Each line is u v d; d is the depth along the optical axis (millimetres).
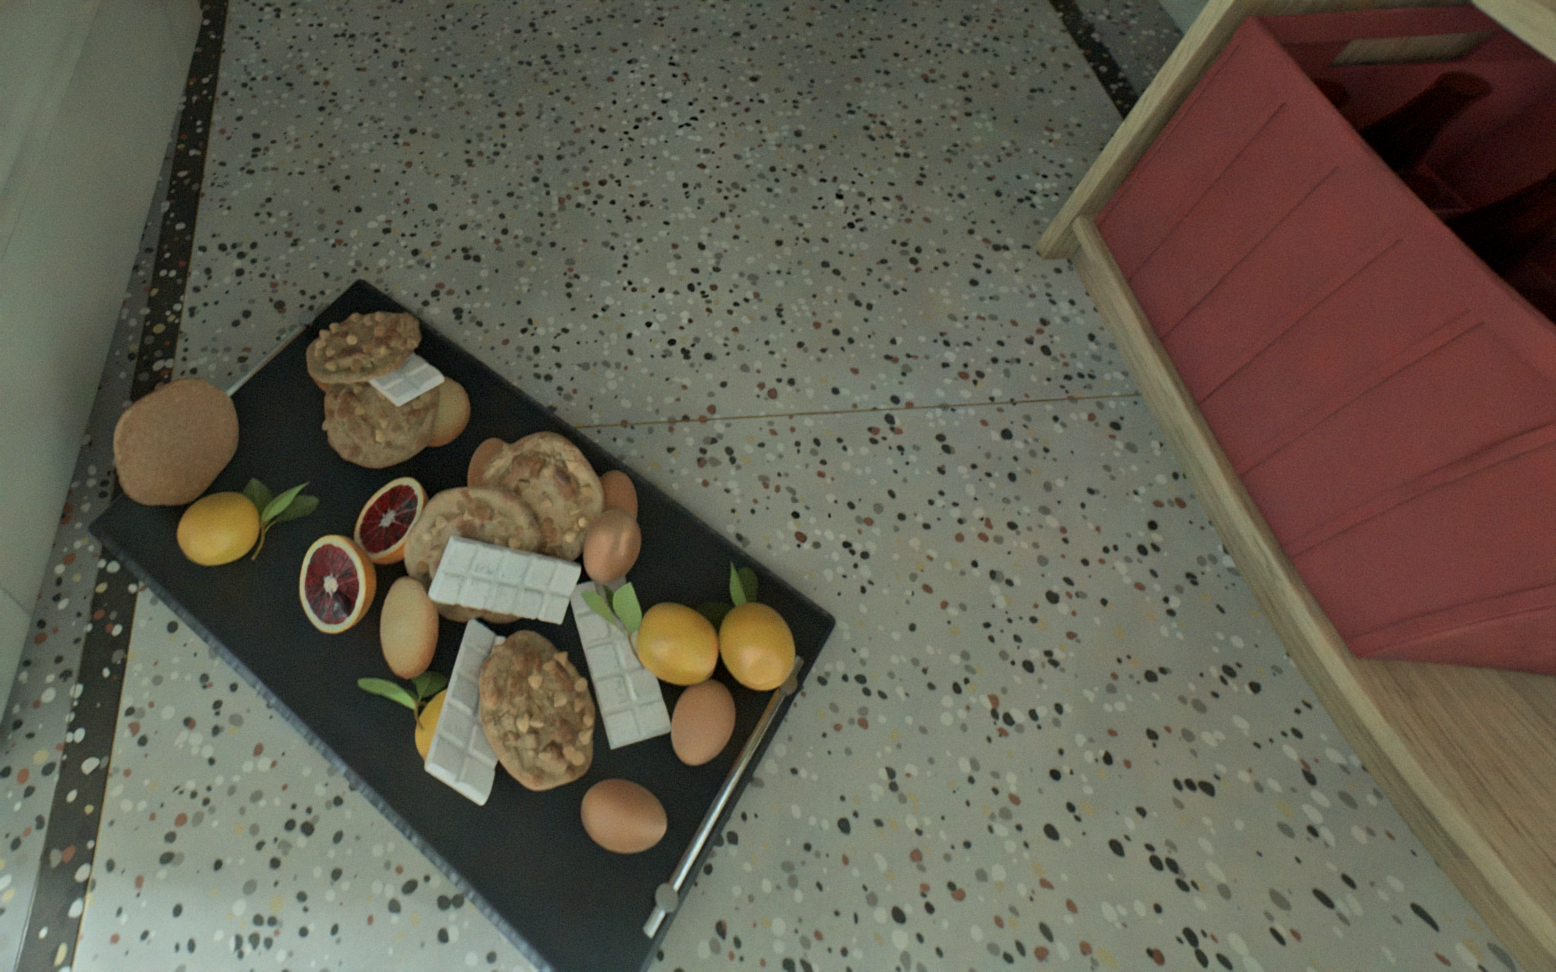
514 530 802
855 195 1145
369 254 1073
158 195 1116
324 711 768
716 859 742
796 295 1056
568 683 757
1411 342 708
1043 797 775
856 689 817
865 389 989
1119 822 769
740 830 754
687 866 695
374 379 885
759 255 1088
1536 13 627
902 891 735
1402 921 756
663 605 778
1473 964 750
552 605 802
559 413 962
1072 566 886
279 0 1329
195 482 864
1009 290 1069
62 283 874
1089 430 969
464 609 798
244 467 890
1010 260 1094
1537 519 658
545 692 742
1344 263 750
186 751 776
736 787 747
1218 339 869
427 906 720
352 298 1004
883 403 980
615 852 719
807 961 709
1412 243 700
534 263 1072
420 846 719
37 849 737
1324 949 741
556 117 1210
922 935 721
